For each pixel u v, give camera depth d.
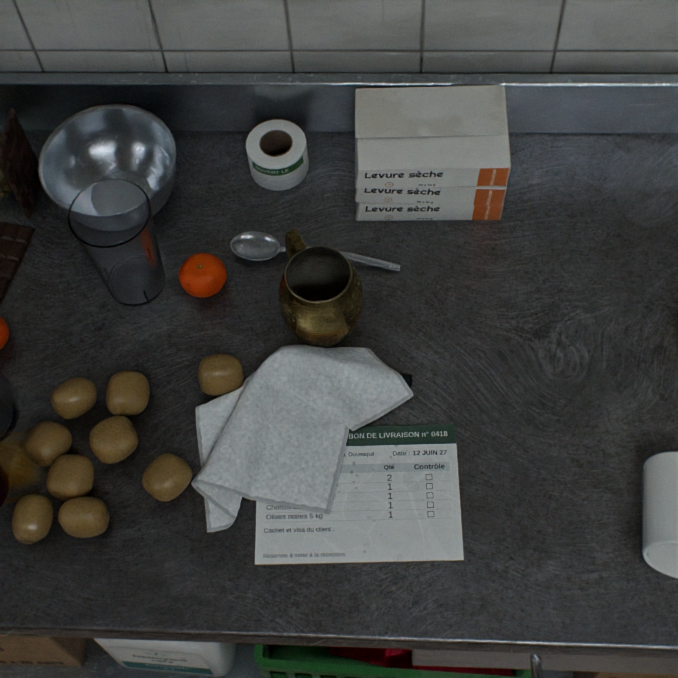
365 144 1.230
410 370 1.216
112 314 1.267
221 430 1.191
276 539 1.130
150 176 1.348
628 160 1.332
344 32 1.259
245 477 1.151
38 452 1.152
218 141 1.375
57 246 1.314
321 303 1.138
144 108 1.347
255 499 1.150
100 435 1.155
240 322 1.254
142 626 1.099
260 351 1.236
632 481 1.145
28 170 1.313
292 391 1.199
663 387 1.192
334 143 1.365
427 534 1.124
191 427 1.197
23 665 1.749
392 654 1.668
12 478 1.179
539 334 1.229
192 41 1.283
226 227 1.315
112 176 1.355
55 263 1.303
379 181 1.231
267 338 1.243
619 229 1.287
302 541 1.127
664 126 1.333
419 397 1.200
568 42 1.257
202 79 1.305
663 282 1.252
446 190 1.246
